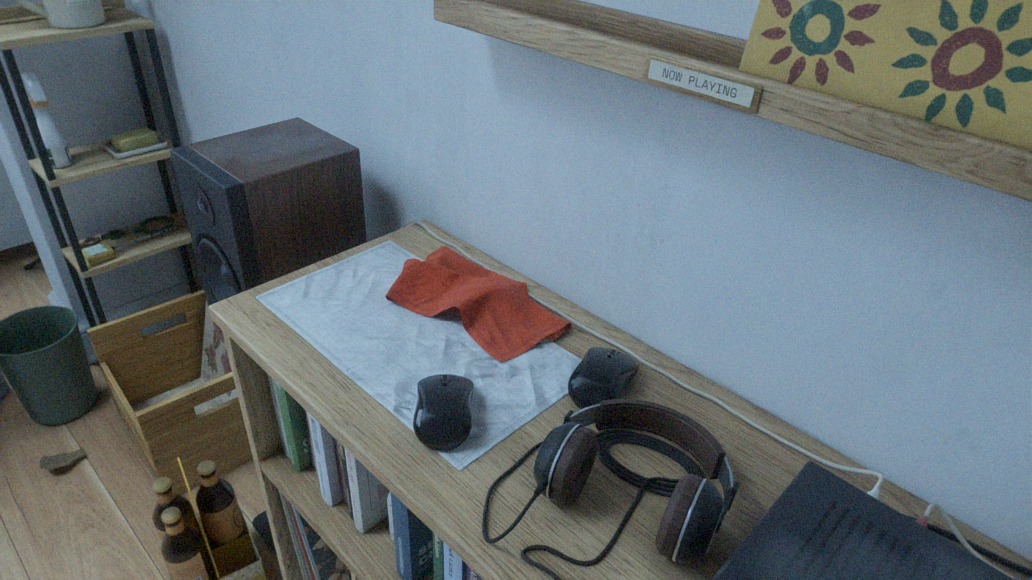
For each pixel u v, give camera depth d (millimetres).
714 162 674
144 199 1832
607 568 567
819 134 519
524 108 830
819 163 601
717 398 748
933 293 573
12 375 1594
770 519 543
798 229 638
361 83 1056
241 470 1618
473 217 983
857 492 570
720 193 683
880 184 571
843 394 669
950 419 603
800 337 680
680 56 581
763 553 516
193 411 1470
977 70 453
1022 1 427
